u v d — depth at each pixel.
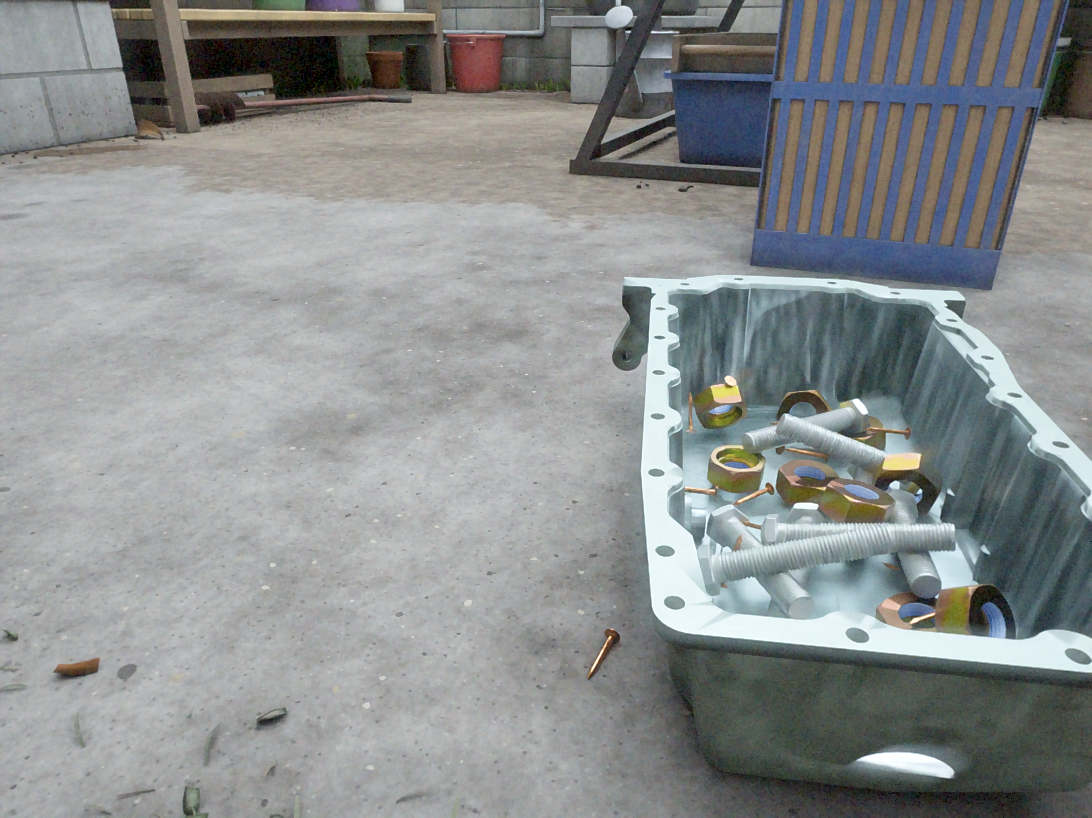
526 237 1.214
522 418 0.661
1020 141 0.906
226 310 0.905
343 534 0.511
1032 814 0.331
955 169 0.939
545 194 1.515
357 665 0.407
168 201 1.448
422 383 0.724
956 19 0.878
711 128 1.781
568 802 0.336
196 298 0.944
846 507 0.452
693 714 0.379
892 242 0.999
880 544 0.385
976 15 0.872
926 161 0.947
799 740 0.318
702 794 0.340
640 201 1.459
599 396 0.700
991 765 0.311
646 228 1.268
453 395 0.701
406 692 0.391
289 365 0.761
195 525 0.520
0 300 0.935
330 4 3.117
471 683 0.396
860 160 0.976
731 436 0.623
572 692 0.391
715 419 0.619
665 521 0.334
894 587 0.446
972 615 0.366
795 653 0.271
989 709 0.289
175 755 0.357
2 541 0.503
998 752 0.305
